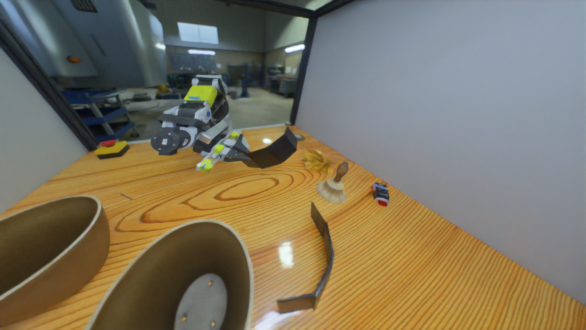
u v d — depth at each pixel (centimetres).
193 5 606.2
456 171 30.8
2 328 18.0
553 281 23.0
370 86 44.5
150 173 45.2
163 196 37.2
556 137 21.2
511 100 24.0
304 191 40.1
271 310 19.9
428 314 20.0
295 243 27.8
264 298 20.9
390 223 32.1
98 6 158.7
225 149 31.8
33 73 39.9
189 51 673.2
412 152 37.3
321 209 34.9
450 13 28.4
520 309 20.6
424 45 32.4
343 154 58.0
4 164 33.3
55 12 148.9
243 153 34.3
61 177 42.5
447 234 30.2
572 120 20.1
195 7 611.7
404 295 21.6
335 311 20.0
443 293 21.9
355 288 22.2
